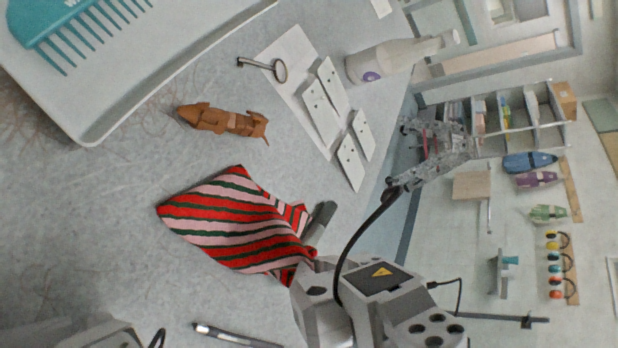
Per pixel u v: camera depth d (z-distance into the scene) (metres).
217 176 0.254
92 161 0.176
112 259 0.179
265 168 0.312
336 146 0.423
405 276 0.120
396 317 0.097
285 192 0.332
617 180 1.676
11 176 0.131
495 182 2.476
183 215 0.218
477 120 2.864
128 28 0.199
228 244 0.250
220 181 0.247
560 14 2.847
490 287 1.822
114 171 0.189
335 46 0.461
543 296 1.532
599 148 1.961
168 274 0.212
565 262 1.571
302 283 0.163
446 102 3.339
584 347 1.159
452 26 3.736
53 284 0.143
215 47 0.274
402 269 0.128
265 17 0.336
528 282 1.668
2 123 0.128
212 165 0.261
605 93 2.279
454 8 3.524
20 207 0.134
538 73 2.575
